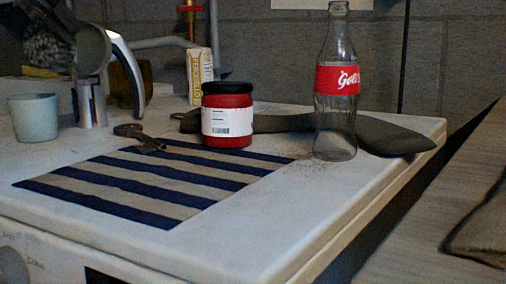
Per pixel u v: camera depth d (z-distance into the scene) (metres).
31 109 0.632
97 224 0.389
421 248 0.276
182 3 1.067
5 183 0.491
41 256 0.434
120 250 0.372
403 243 0.283
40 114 0.640
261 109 0.848
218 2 1.015
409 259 0.264
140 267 0.369
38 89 1.221
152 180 0.485
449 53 0.795
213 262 0.326
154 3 1.110
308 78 0.944
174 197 0.437
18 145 0.639
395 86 0.856
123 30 1.184
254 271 0.313
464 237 0.270
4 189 0.474
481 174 0.399
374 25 0.851
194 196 0.440
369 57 0.869
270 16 0.957
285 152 0.581
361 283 0.243
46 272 0.436
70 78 1.208
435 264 0.259
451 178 0.391
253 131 0.666
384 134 0.585
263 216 0.398
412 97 0.844
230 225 0.382
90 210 0.418
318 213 0.402
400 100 0.817
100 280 0.391
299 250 0.346
